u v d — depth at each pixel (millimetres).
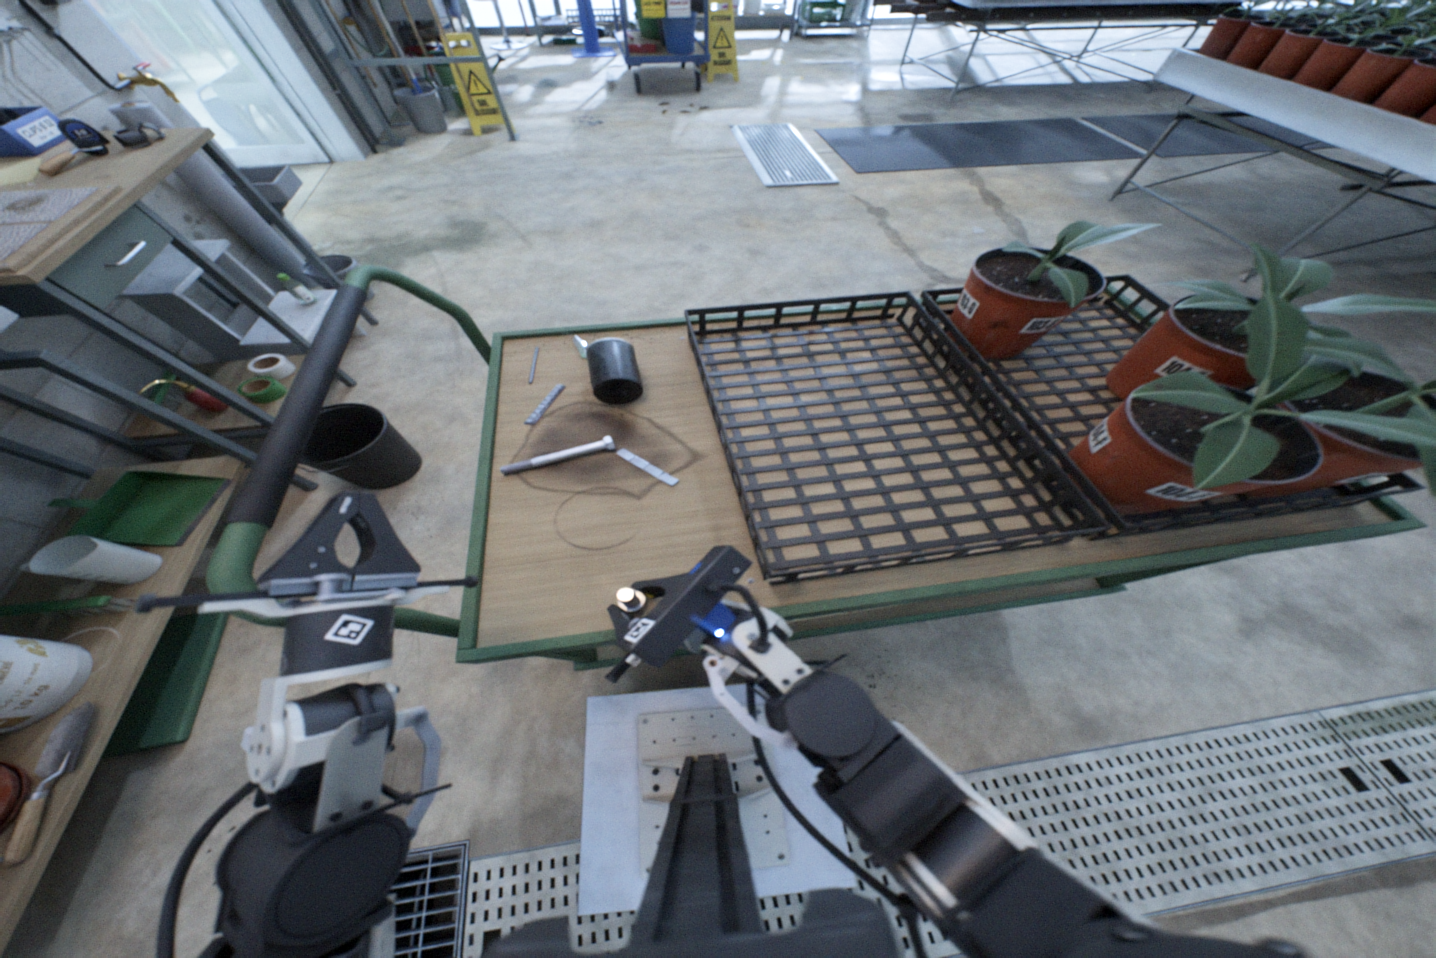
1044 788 1130
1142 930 160
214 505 1236
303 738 252
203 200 1836
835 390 768
